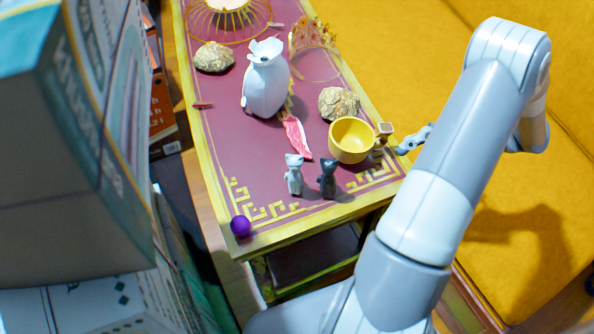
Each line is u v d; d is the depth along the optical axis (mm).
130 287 256
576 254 1141
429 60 1498
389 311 376
